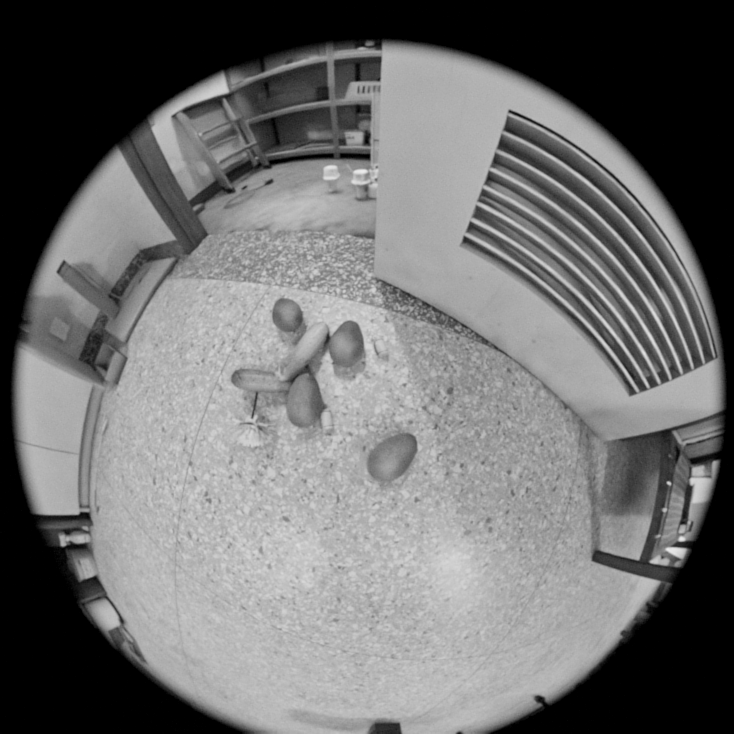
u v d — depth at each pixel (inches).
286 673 8.96
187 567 12.42
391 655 10.67
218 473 15.31
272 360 17.83
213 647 8.91
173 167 13.87
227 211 26.17
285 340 18.31
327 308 19.13
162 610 9.37
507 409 16.89
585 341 10.10
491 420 16.66
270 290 19.85
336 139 25.97
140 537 12.44
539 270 12.90
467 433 16.40
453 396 17.15
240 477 15.32
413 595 12.92
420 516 14.81
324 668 9.79
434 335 18.51
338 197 25.19
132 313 19.11
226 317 19.12
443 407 16.92
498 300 13.40
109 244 12.25
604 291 9.89
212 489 14.92
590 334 10.28
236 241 22.72
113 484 13.72
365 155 33.32
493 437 16.30
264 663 9.24
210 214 26.69
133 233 15.45
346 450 16.07
